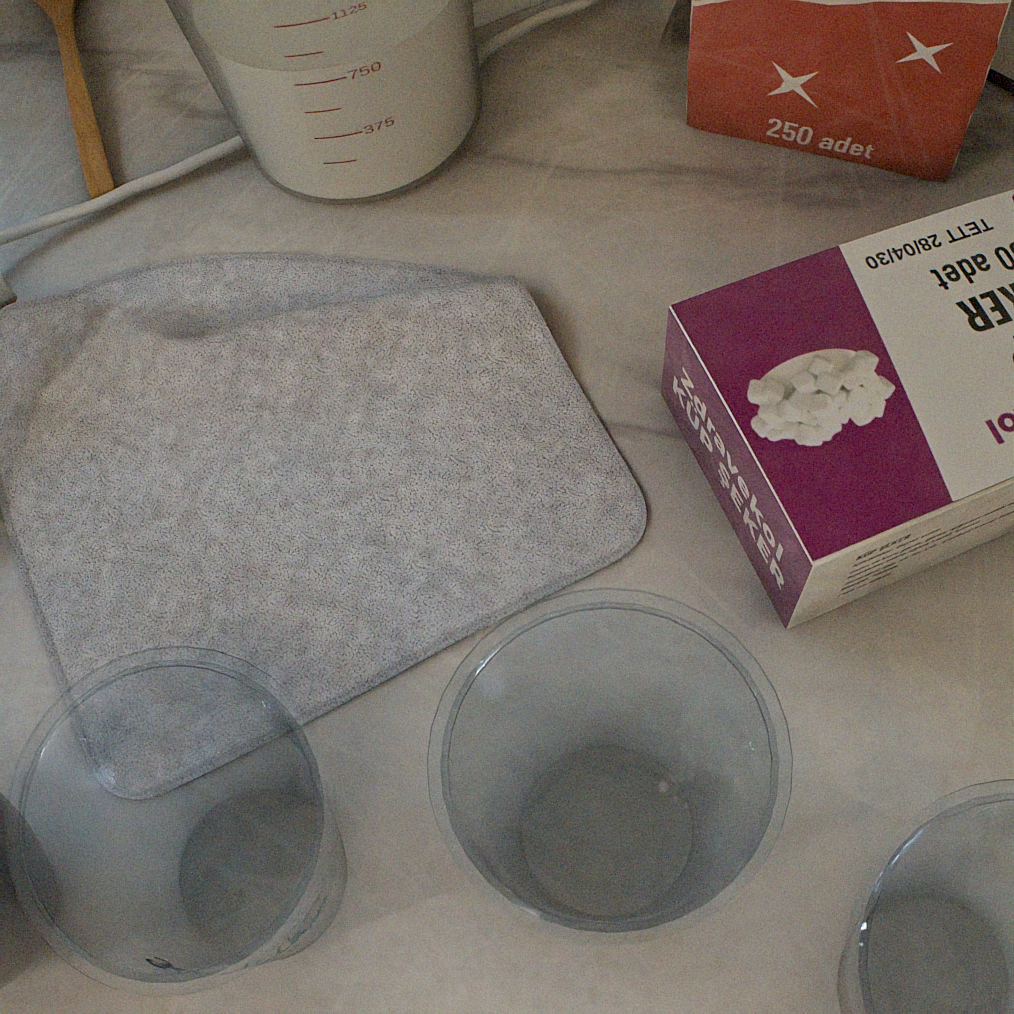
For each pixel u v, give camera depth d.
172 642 0.449
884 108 0.466
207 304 0.489
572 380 0.474
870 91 0.459
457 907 0.424
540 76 0.522
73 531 0.462
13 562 0.462
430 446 0.468
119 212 0.507
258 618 0.451
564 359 0.475
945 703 0.440
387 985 0.417
